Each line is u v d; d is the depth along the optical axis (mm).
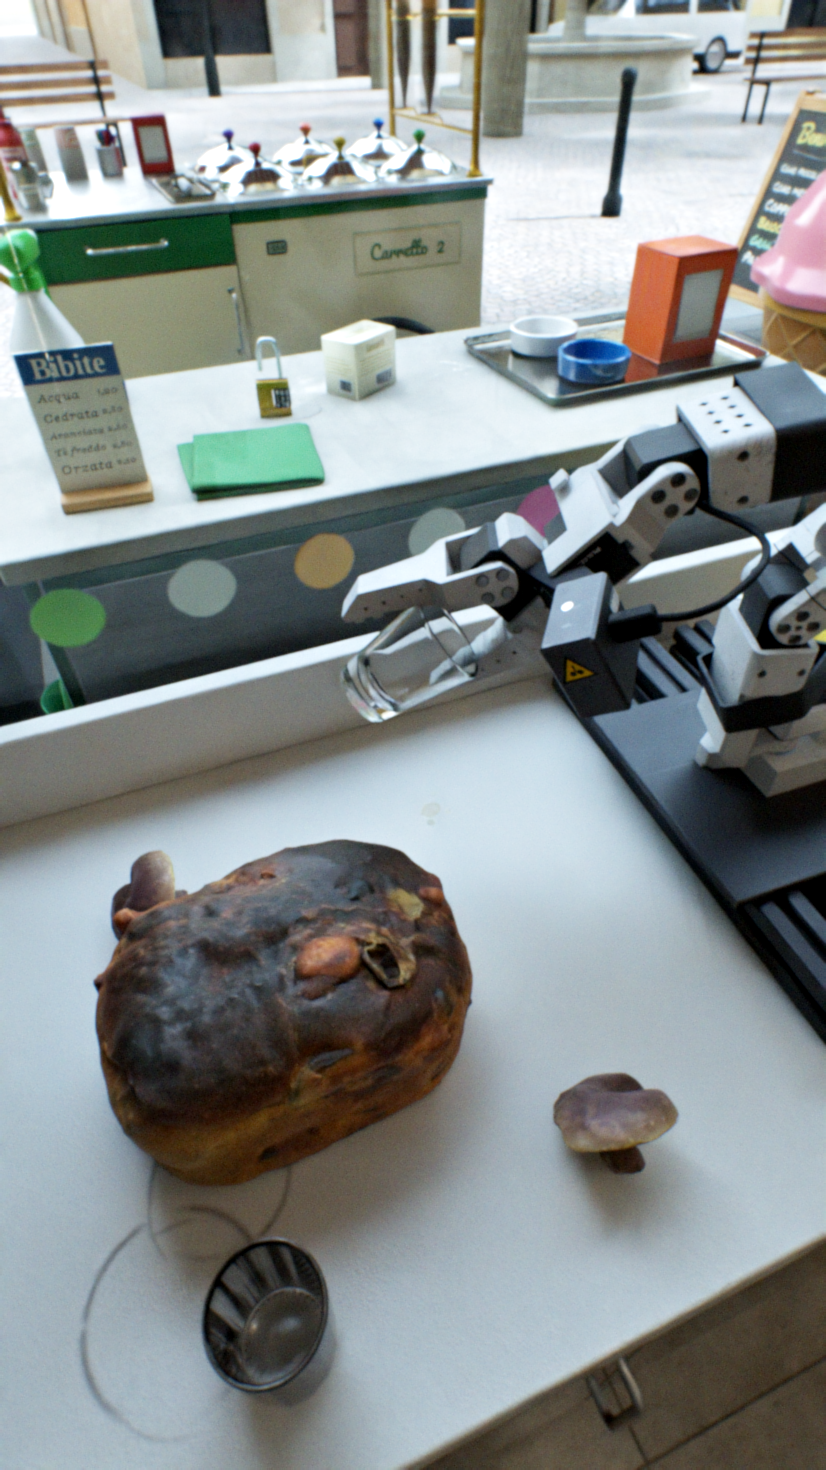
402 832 502
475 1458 818
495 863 483
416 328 2416
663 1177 353
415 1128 371
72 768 499
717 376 1132
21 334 881
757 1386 1005
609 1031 403
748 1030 402
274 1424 295
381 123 2534
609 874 475
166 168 2444
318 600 968
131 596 870
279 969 328
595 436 988
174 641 928
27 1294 326
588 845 491
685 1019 407
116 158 2404
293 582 938
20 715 1869
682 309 1115
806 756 464
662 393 1089
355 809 517
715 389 1096
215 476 900
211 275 2162
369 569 967
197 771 541
